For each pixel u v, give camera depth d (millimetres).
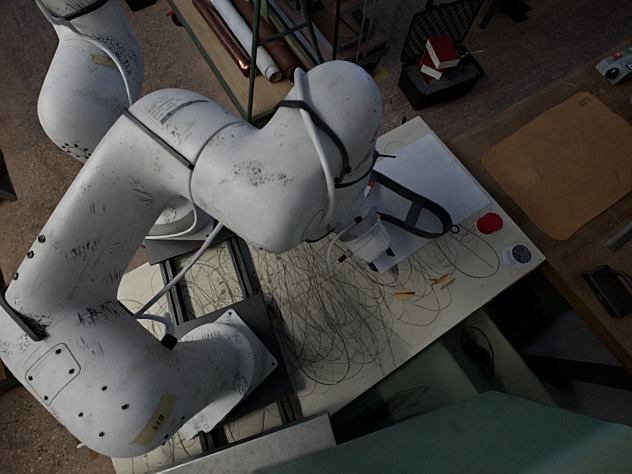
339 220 421
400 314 509
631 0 2251
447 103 1897
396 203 577
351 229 425
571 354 1005
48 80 273
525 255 520
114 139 196
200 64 1966
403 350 491
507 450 251
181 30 2064
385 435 353
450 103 1897
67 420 189
